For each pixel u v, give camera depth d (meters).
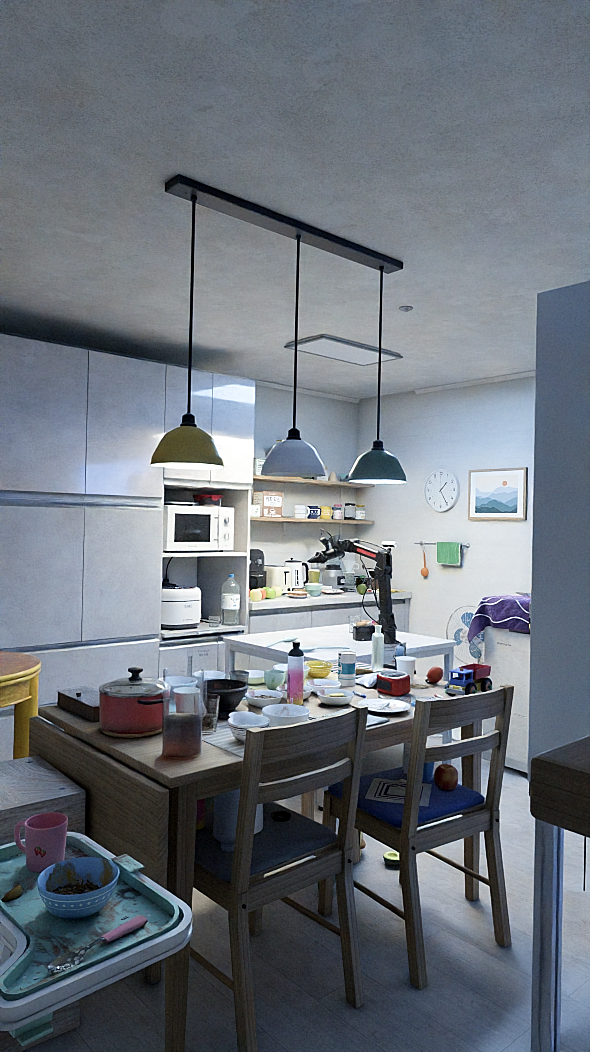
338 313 3.436
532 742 1.542
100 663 3.701
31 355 3.454
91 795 1.917
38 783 1.951
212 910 2.477
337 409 5.616
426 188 2.149
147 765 1.758
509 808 3.442
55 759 2.098
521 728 3.879
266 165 2.033
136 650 3.837
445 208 2.281
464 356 4.239
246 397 4.306
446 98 1.696
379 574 3.701
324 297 3.199
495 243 2.551
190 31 1.485
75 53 1.563
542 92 1.665
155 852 1.664
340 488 5.644
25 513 3.441
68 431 3.579
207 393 4.122
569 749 0.251
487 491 4.812
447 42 1.501
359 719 2.002
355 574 5.743
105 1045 1.829
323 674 2.774
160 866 1.657
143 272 2.930
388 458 2.650
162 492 3.933
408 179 2.096
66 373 3.570
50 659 3.528
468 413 4.964
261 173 2.080
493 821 2.342
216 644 4.177
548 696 1.517
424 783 2.477
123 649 3.786
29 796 1.858
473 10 1.406
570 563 1.488
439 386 5.122
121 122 1.830
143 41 1.519
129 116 1.802
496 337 3.803
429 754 2.138
